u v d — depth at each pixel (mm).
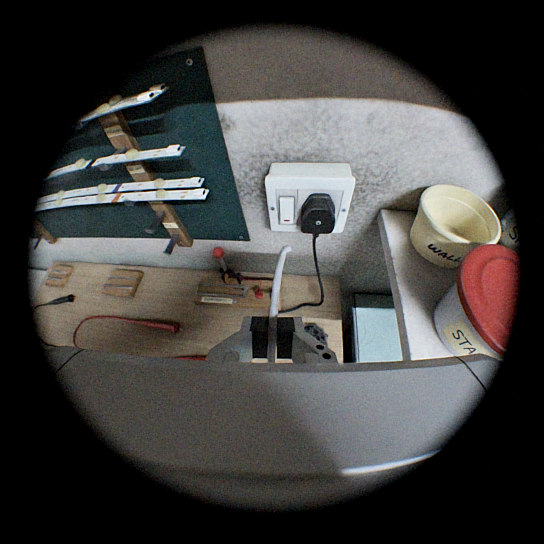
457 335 170
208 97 200
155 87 170
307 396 63
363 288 501
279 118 218
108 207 353
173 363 75
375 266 422
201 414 56
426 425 51
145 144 249
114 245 468
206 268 507
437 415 54
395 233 274
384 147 229
